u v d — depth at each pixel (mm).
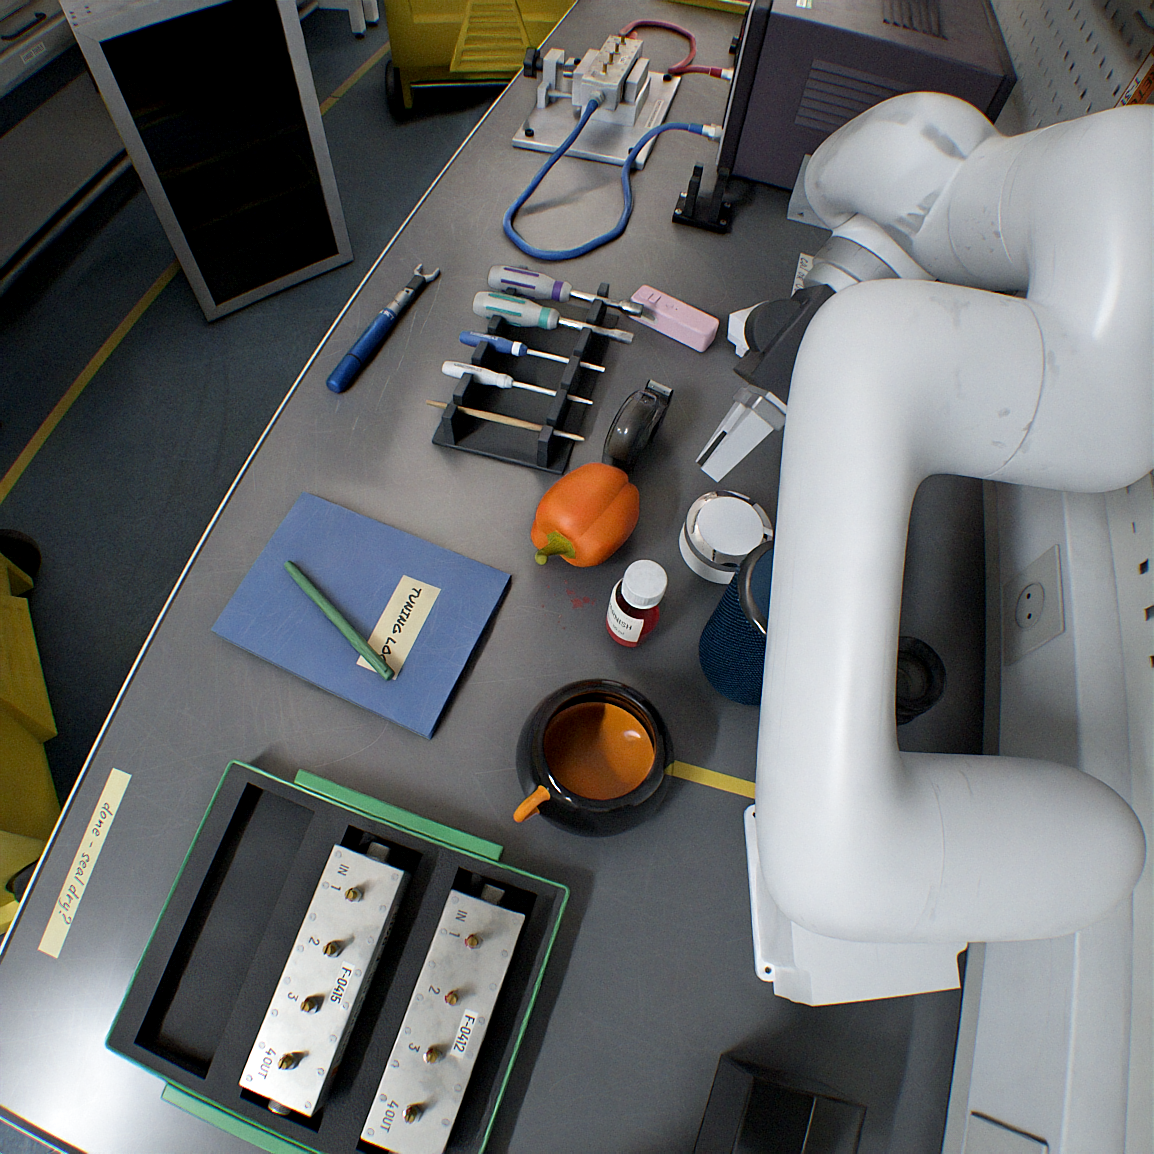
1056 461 252
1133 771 395
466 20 2075
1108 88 575
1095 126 217
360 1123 386
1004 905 230
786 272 787
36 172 1961
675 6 1160
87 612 1462
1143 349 225
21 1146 985
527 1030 437
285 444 645
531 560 598
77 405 1733
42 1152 984
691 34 1078
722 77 925
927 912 230
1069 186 226
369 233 2069
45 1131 385
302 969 406
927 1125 409
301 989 401
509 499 624
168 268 1990
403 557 581
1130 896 366
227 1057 398
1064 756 423
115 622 1455
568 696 480
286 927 439
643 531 615
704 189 858
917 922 233
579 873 487
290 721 527
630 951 463
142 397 1748
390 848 462
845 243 430
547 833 499
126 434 1690
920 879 228
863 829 229
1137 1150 291
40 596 1474
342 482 627
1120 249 217
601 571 596
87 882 461
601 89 840
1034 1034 361
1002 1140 345
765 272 784
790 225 832
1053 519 510
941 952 397
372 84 2541
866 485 233
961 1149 381
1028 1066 355
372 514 613
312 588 555
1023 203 252
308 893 450
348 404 668
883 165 326
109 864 469
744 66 711
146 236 2069
